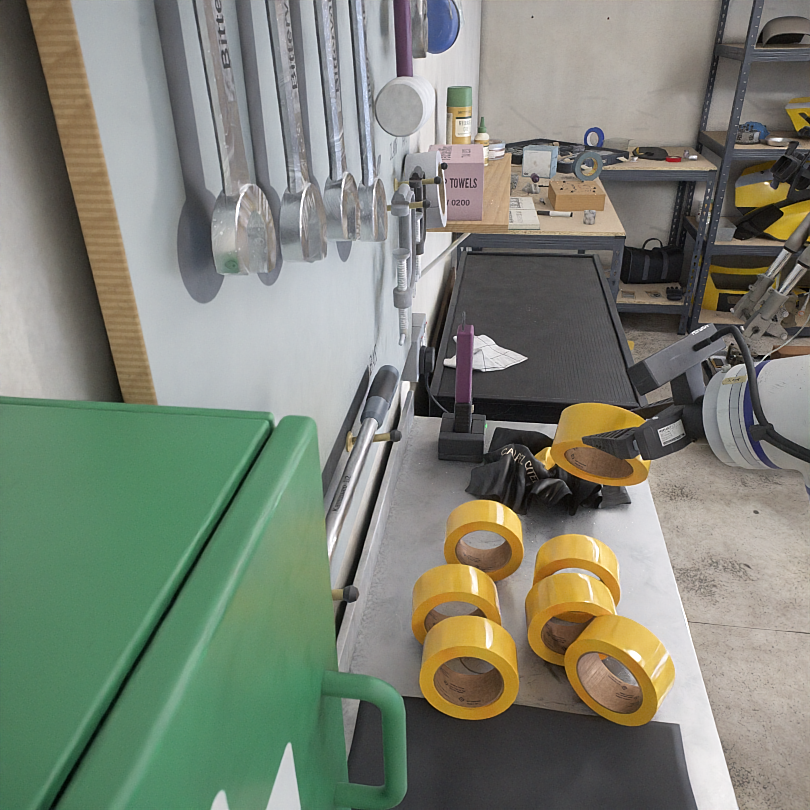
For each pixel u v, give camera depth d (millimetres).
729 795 743
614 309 1923
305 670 251
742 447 621
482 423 1324
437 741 802
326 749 294
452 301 2002
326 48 503
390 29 894
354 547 1026
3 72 267
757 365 628
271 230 386
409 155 1067
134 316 310
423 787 755
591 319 1887
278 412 519
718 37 3686
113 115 282
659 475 2724
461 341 1211
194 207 360
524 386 1559
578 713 833
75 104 268
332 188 540
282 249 442
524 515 1162
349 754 790
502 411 1511
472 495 1213
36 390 296
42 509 203
